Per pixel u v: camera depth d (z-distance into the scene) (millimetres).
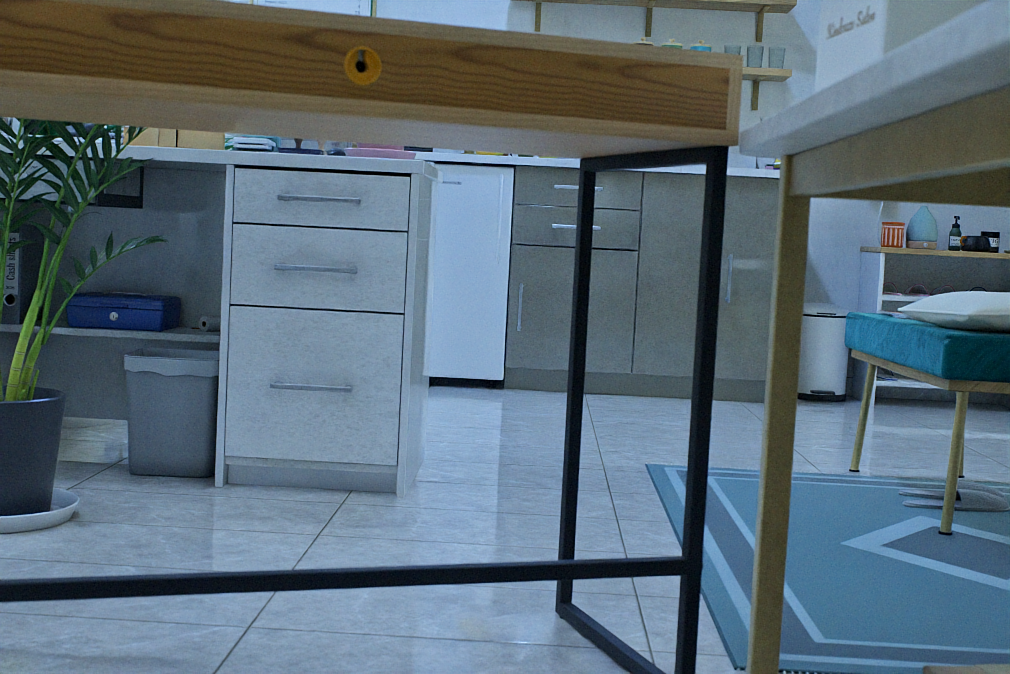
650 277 5080
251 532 2589
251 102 1457
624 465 3576
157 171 3470
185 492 2932
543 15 5508
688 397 5180
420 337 3191
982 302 2845
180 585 1493
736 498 3167
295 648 1899
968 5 1387
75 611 2020
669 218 5062
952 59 783
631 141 1673
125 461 3261
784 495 1643
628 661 1866
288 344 2980
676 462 3668
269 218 2961
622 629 2074
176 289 3491
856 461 3659
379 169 2942
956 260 5514
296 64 1469
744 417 4702
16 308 3302
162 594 1488
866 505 3164
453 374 5123
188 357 3257
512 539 2644
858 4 1456
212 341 3284
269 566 2342
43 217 3487
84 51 1396
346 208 2954
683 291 5081
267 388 2989
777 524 1646
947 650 2035
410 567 1589
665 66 1614
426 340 3366
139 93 1418
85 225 3485
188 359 3060
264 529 2620
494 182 5065
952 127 974
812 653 1985
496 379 5124
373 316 2970
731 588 2336
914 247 5321
